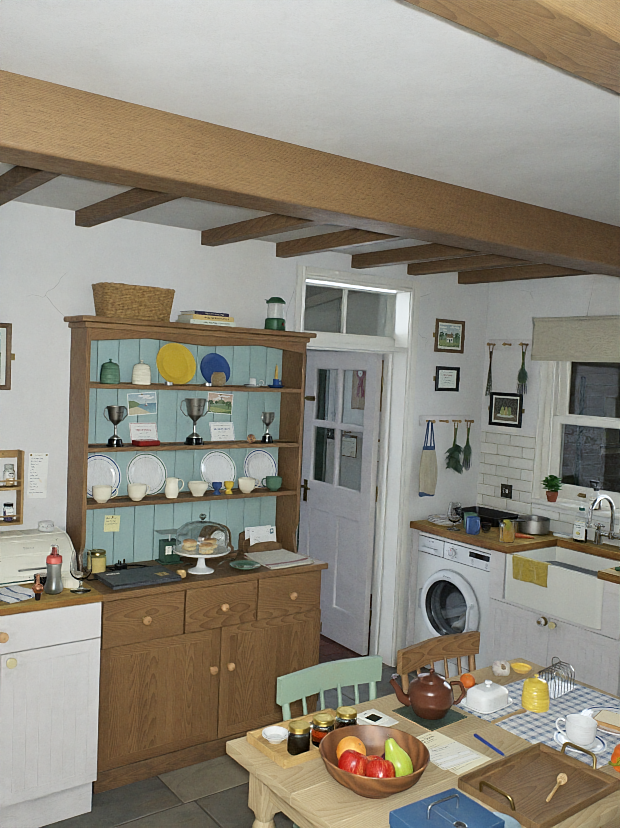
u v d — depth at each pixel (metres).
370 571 4.962
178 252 3.776
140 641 3.332
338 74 1.732
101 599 3.036
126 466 3.677
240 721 3.673
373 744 2.115
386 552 4.869
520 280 4.906
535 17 1.159
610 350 4.335
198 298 3.860
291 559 3.897
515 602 4.186
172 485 3.653
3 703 2.853
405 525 4.800
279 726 2.274
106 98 1.942
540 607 4.056
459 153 2.305
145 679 3.361
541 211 2.972
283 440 4.108
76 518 3.428
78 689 3.020
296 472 4.058
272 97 1.897
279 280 4.135
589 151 2.228
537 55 1.294
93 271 3.535
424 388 4.830
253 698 3.707
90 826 3.047
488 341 5.113
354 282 4.414
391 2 1.384
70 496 3.489
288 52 1.623
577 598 3.877
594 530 4.478
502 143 2.188
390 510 4.838
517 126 2.035
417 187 2.584
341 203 2.402
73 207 3.384
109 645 3.249
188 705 3.498
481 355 5.118
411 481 4.825
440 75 1.711
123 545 3.699
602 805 1.958
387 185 2.507
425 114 1.973
